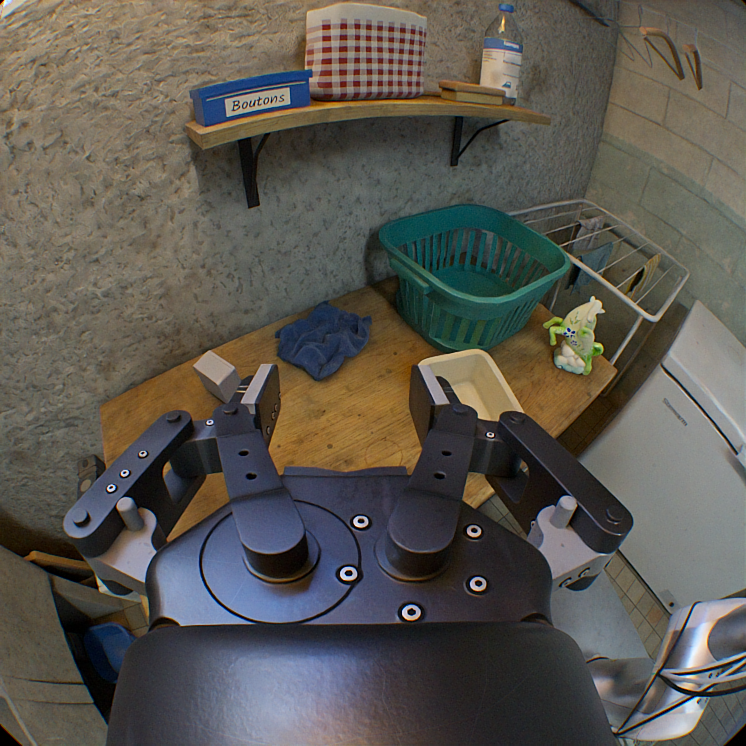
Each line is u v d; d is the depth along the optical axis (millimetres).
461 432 99
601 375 727
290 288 792
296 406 665
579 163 1077
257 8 309
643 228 1081
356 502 73
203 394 676
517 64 501
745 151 451
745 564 450
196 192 510
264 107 356
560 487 76
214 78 379
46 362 492
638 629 813
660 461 809
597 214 1260
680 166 777
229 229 602
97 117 303
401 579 54
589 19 533
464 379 697
